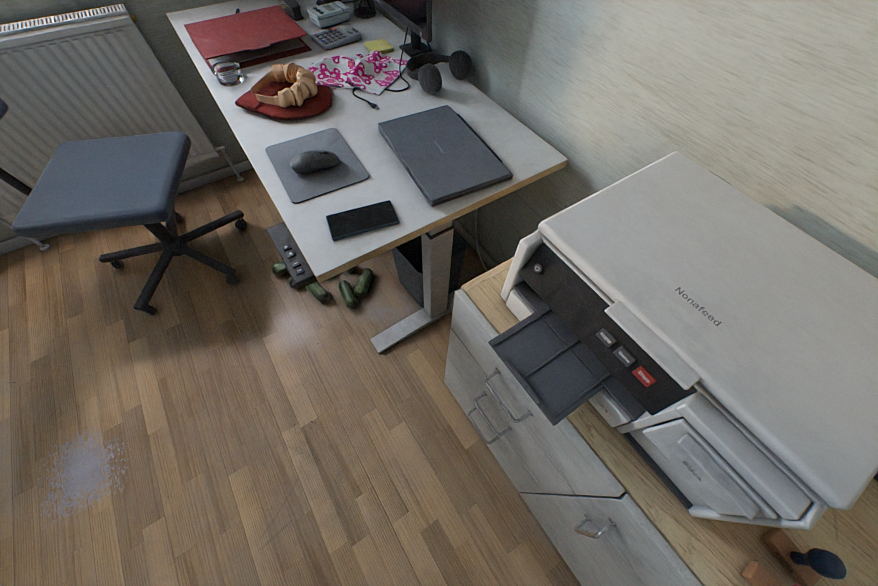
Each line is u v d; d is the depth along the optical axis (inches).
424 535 39.65
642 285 16.39
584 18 26.68
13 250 59.18
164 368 49.08
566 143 33.86
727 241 18.01
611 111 28.41
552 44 30.04
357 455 43.85
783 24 18.17
